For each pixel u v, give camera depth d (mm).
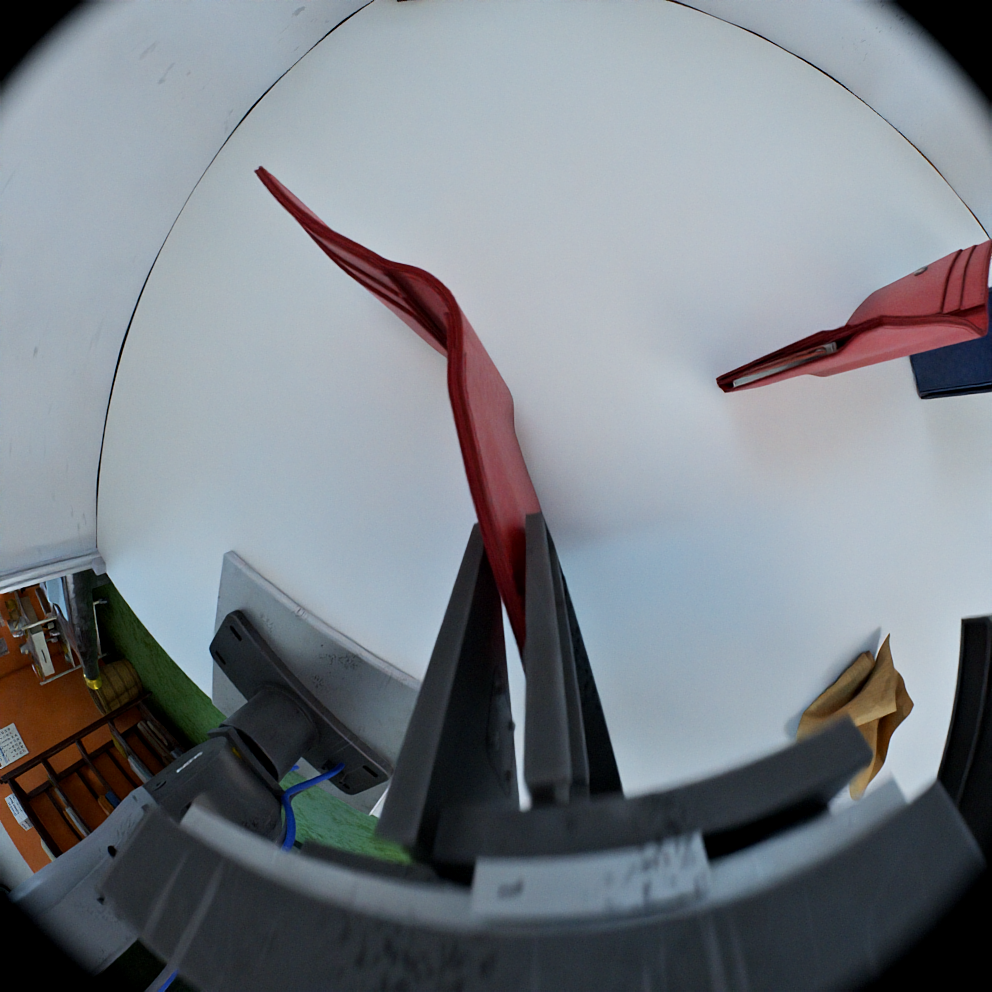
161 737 1481
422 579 212
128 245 198
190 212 228
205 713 1494
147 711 1487
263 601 226
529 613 55
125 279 220
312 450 217
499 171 180
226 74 143
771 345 164
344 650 217
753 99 129
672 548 186
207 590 251
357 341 206
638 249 173
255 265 216
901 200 106
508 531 87
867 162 109
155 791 87
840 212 133
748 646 181
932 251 106
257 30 114
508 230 184
